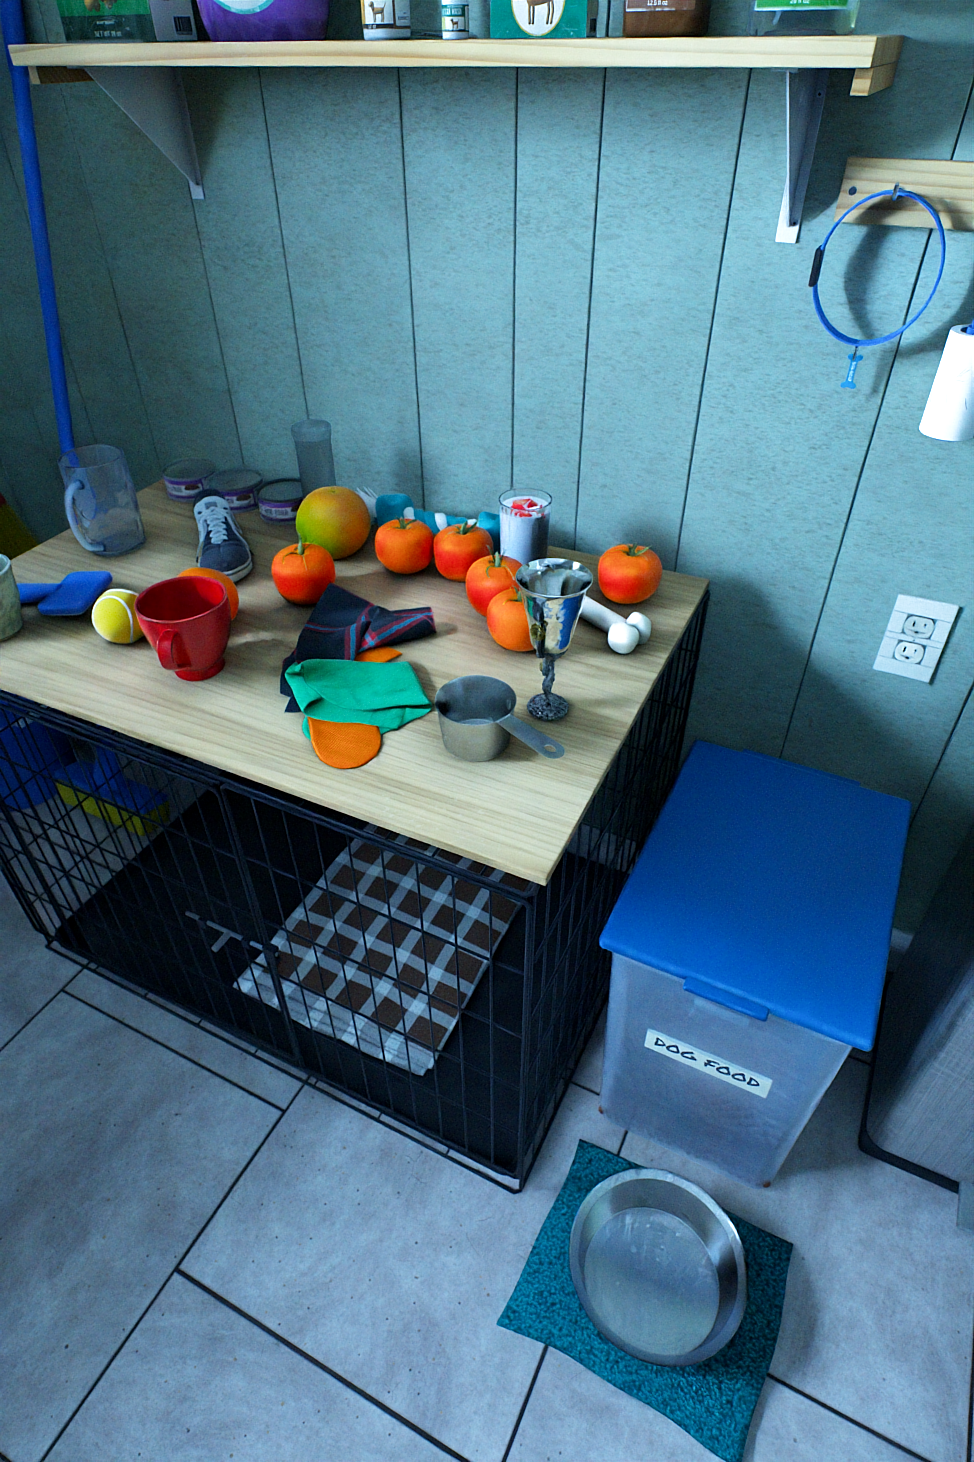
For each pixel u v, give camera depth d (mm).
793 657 1176
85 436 1578
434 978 1385
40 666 998
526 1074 951
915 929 1358
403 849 788
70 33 990
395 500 1218
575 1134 1213
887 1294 1056
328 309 1192
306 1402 979
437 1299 1057
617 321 1022
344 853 1596
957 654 1069
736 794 1123
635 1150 1195
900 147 810
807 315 927
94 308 1387
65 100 1189
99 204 1265
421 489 1299
